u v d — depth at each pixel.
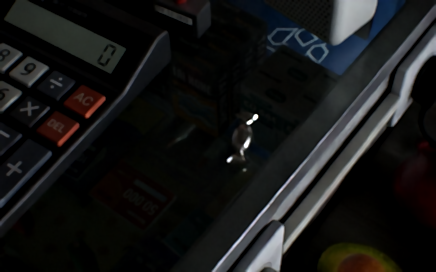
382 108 0.628
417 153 0.634
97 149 0.824
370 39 1.369
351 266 0.576
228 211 0.496
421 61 0.634
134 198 0.780
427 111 0.745
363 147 0.608
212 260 0.472
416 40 0.631
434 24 0.646
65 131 0.504
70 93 0.532
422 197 0.610
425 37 0.636
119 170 0.804
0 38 0.571
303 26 0.589
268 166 0.519
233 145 0.510
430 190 0.606
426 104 0.658
